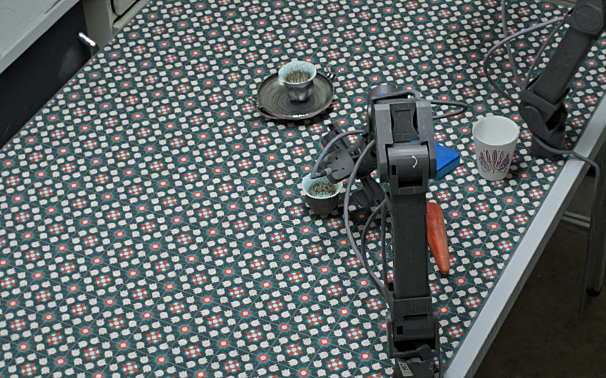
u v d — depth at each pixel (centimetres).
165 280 255.5
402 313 228.1
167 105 291.2
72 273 257.7
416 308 227.9
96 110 291.0
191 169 276.7
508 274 253.5
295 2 315.4
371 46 302.7
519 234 260.2
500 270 253.9
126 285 254.9
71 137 285.1
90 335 246.7
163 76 298.2
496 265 254.8
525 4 311.4
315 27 308.4
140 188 273.4
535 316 350.0
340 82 294.3
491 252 257.2
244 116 287.7
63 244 263.2
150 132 285.3
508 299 250.7
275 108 287.0
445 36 304.2
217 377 238.7
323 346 242.7
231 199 270.1
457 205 266.4
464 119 284.2
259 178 274.1
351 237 244.7
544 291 355.9
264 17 311.8
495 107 286.5
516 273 253.6
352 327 245.5
